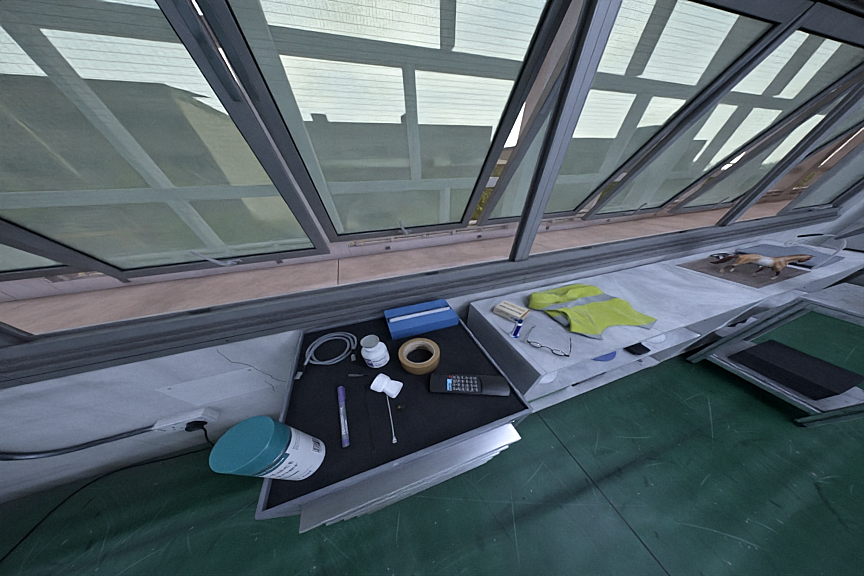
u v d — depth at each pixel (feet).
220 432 3.101
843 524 2.304
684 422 3.242
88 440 2.345
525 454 2.935
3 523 2.473
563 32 4.391
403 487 1.152
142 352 1.789
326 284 4.875
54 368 1.646
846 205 5.107
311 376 1.690
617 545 2.217
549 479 2.695
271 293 4.575
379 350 1.653
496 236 7.674
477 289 2.643
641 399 3.573
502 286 2.766
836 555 2.127
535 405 3.297
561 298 2.631
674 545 2.208
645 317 2.328
